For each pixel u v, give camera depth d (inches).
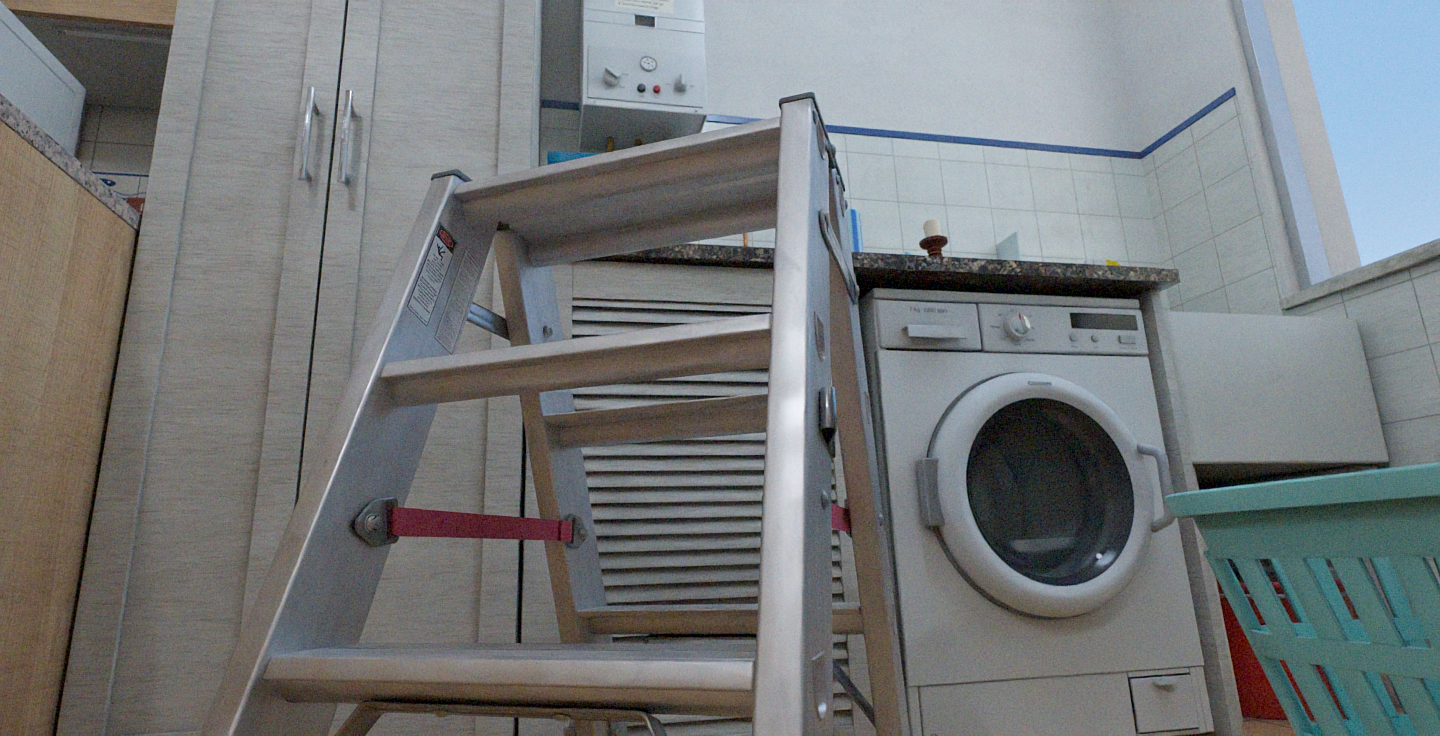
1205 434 62.13
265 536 44.14
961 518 52.24
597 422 37.83
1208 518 15.68
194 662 42.17
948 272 57.15
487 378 26.09
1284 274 77.01
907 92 91.58
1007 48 96.42
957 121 91.97
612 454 49.41
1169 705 53.71
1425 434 64.14
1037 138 93.75
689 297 53.09
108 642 41.35
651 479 49.61
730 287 53.90
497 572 46.13
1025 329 58.10
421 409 28.75
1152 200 94.05
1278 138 79.57
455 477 47.32
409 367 26.52
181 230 47.80
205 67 50.65
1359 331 68.20
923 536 53.32
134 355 45.18
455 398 26.86
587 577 39.81
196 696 41.79
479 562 46.36
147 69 67.28
